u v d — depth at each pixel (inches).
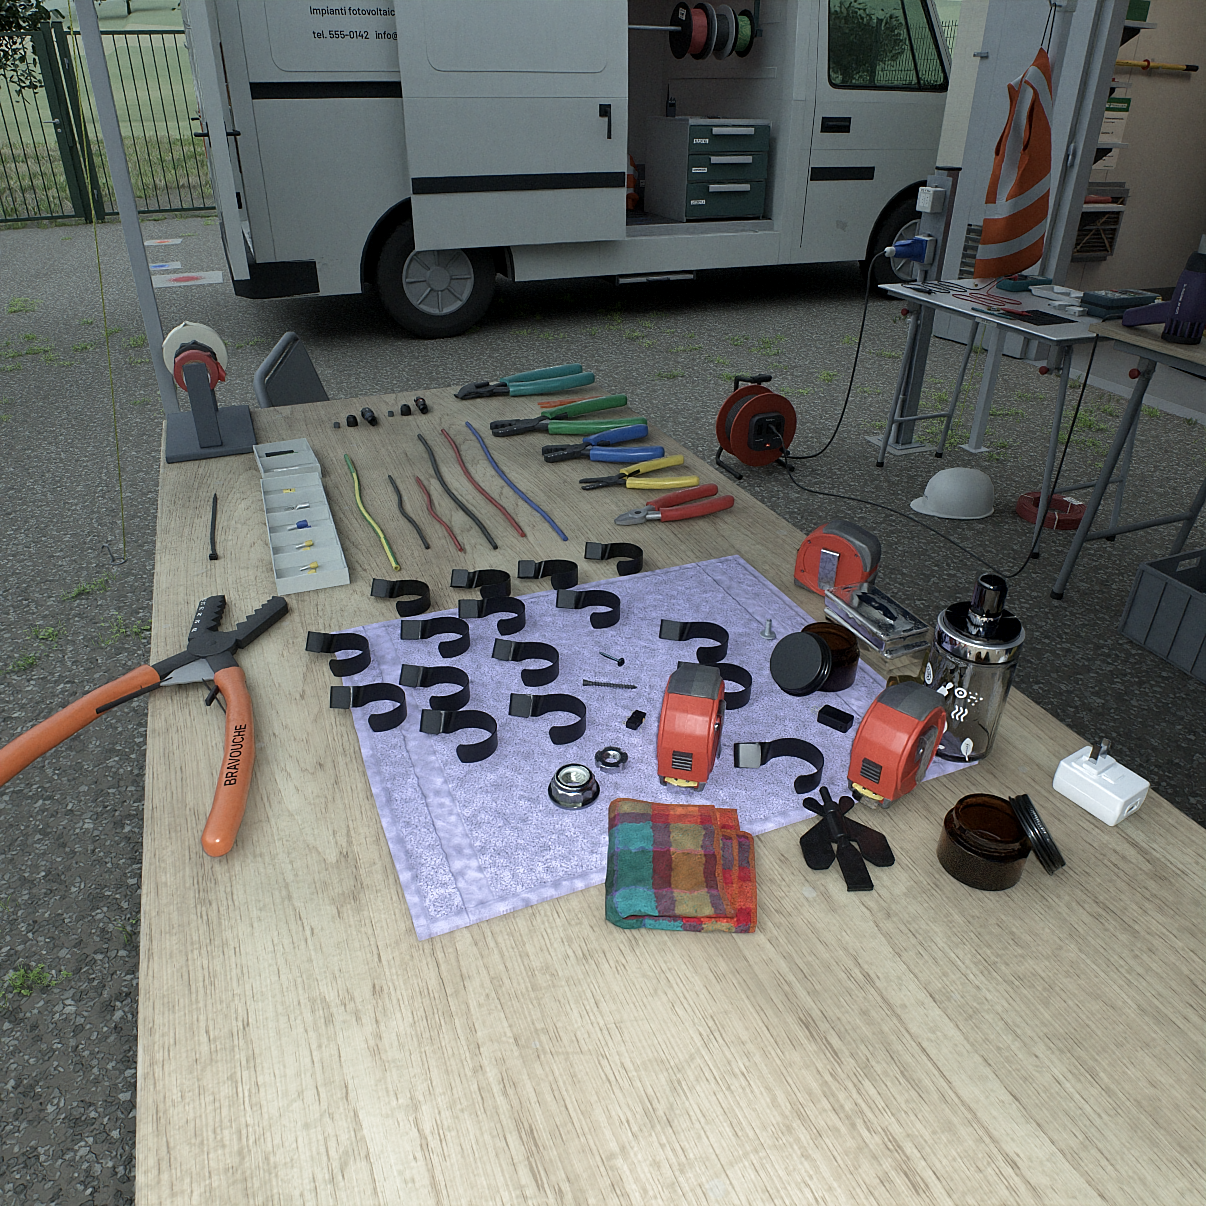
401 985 21.55
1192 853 25.39
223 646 33.49
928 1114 18.82
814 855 24.96
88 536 113.99
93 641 92.43
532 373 64.08
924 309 133.79
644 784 27.69
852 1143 18.30
